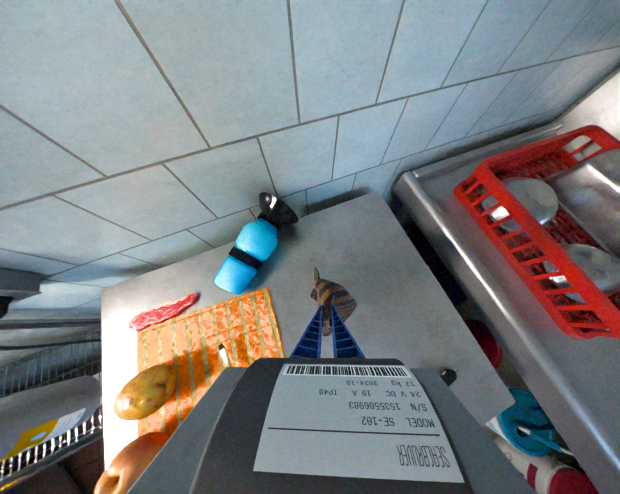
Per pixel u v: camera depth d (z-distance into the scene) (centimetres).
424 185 53.2
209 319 35.5
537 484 67.9
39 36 13.3
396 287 39.0
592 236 46.8
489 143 60.0
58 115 17.2
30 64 14.2
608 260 38.4
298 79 22.8
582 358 37.7
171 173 26.8
